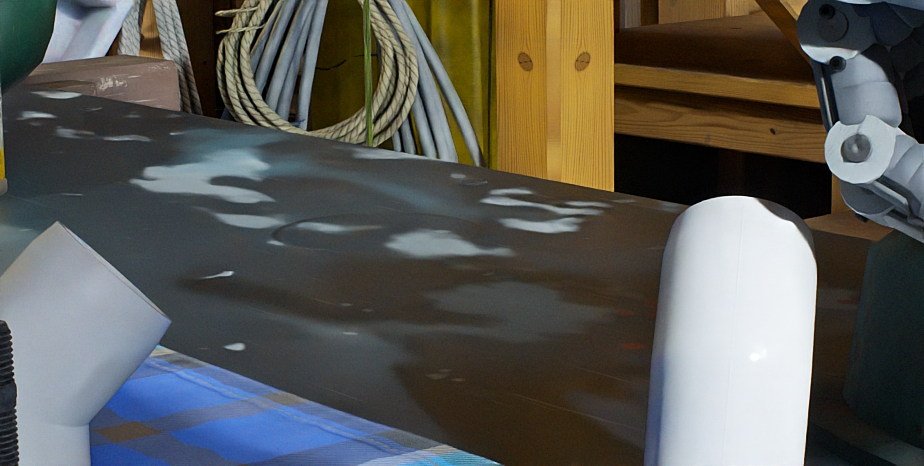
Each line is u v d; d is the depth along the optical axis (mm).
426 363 504
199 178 761
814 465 422
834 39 367
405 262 616
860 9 366
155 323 364
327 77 3496
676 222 392
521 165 2725
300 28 2852
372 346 521
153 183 752
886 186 363
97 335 358
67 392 358
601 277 592
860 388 437
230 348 521
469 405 469
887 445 419
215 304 568
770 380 366
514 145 2730
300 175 764
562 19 2656
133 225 677
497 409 465
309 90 2888
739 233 380
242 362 508
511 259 618
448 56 3637
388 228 666
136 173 774
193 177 763
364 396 477
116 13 2881
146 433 448
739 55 3686
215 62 6191
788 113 3375
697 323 370
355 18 3484
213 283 593
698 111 3520
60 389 358
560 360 505
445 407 467
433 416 461
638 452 433
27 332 356
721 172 4368
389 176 758
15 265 364
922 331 417
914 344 419
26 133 875
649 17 4873
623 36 4008
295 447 436
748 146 3448
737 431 367
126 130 878
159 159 804
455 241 644
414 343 523
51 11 862
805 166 4585
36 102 967
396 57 2775
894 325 426
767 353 366
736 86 3396
